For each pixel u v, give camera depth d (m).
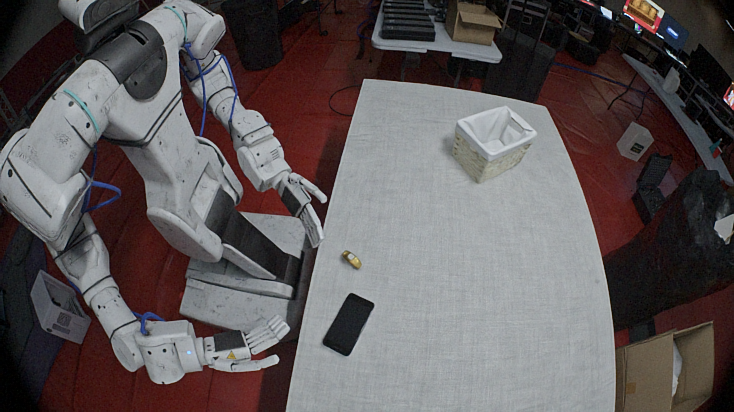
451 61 2.344
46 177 0.151
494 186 0.787
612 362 0.447
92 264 0.328
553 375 0.462
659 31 3.450
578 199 0.761
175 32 0.318
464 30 1.313
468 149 0.759
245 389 0.981
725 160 2.277
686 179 0.573
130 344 0.297
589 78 2.856
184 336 0.334
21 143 0.116
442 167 0.826
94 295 0.299
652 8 3.008
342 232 0.696
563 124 2.134
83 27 0.141
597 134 2.097
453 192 0.772
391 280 0.623
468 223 0.713
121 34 0.226
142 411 0.778
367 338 0.544
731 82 1.461
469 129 0.729
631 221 1.513
